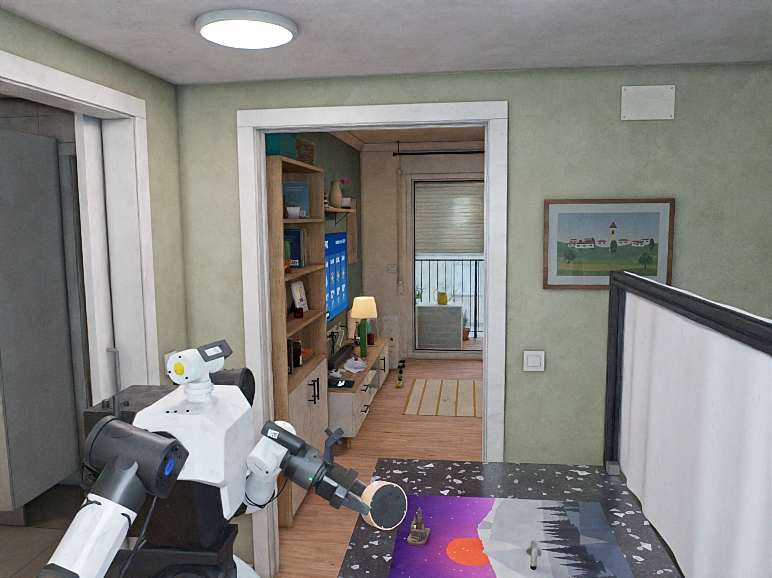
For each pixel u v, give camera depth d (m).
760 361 1.107
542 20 1.746
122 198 2.244
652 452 1.710
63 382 3.561
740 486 1.175
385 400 5.455
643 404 1.829
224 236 2.589
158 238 2.400
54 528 3.211
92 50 1.960
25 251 3.245
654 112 2.298
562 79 2.334
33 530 3.188
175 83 2.510
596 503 1.844
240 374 1.478
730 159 2.285
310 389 3.589
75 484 3.739
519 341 2.472
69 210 3.521
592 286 2.393
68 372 3.607
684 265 2.352
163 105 2.430
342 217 5.923
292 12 1.659
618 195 2.355
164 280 2.450
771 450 1.075
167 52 2.038
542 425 2.499
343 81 2.447
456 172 6.723
